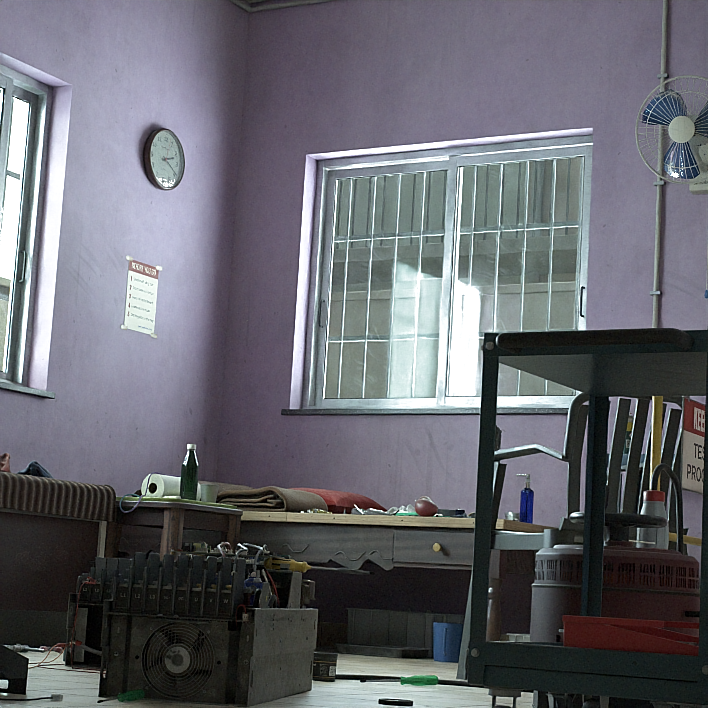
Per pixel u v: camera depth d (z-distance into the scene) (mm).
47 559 5817
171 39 7322
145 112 7146
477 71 7204
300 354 7502
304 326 7537
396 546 6091
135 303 7053
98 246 6847
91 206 6813
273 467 7408
